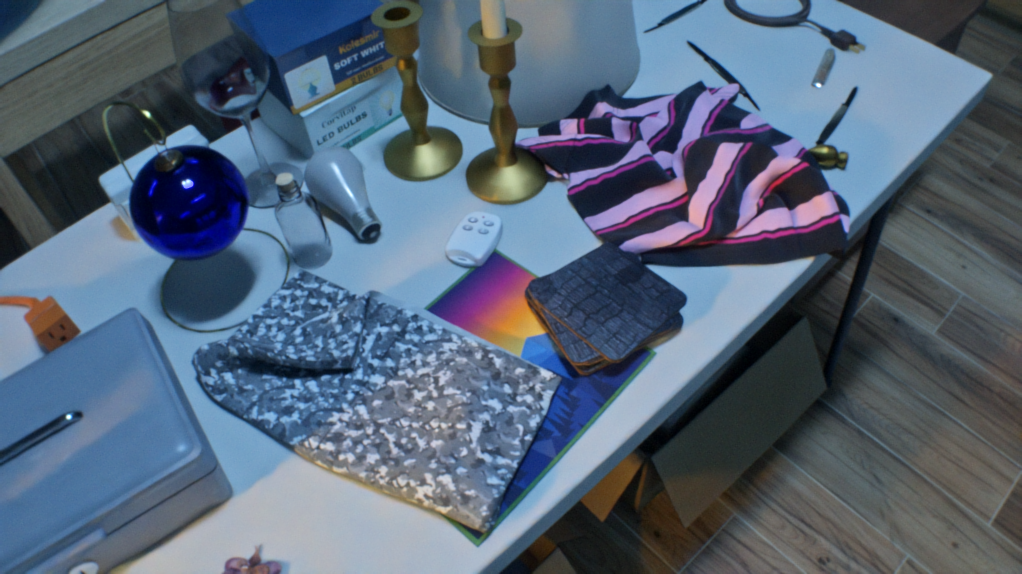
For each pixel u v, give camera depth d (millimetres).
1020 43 2119
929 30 1097
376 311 637
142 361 530
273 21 715
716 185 666
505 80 654
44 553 446
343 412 570
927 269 1567
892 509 1231
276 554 514
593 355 580
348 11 715
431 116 823
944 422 1329
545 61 748
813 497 1260
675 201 698
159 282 690
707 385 1357
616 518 1266
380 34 732
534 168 735
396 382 588
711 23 914
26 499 460
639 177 693
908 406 1358
